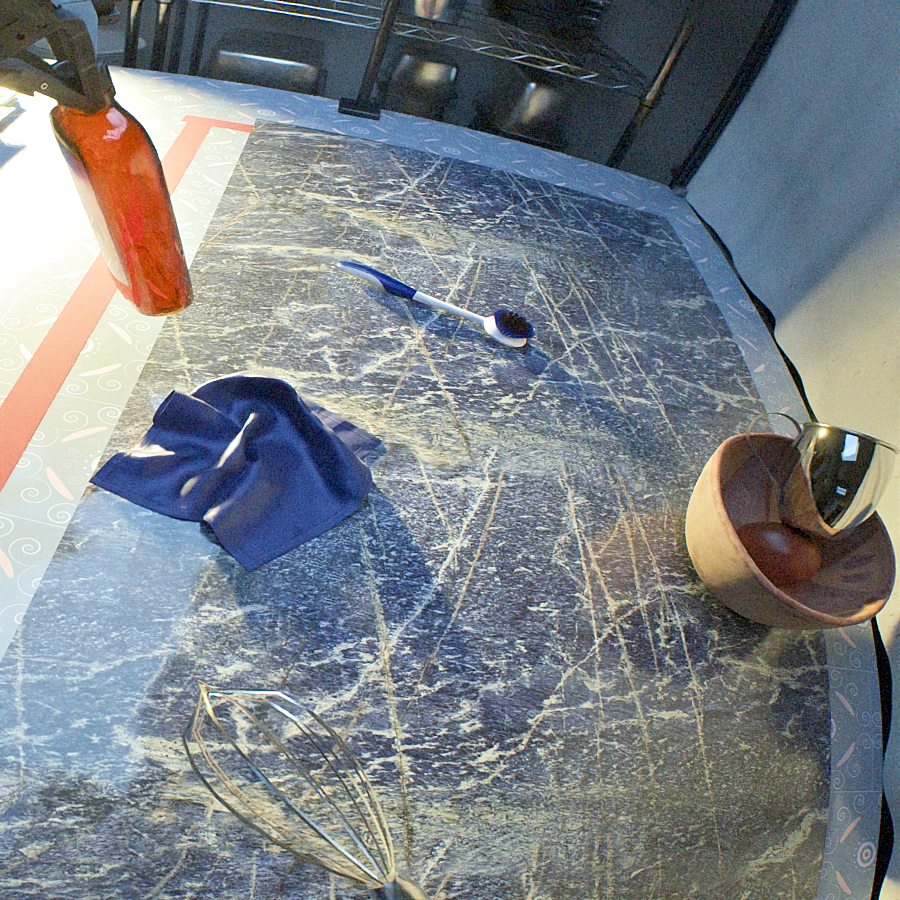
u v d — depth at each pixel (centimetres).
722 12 106.8
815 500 36.7
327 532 46.6
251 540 45.9
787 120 63.6
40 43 153.5
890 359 45.9
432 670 39.5
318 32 153.8
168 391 55.1
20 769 35.5
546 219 77.9
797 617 33.1
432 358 58.7
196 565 44.8
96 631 41.5
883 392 46.7
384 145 88.8
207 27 161.3
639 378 58.3
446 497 48.7
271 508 47.6
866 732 32.4
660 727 35.5
